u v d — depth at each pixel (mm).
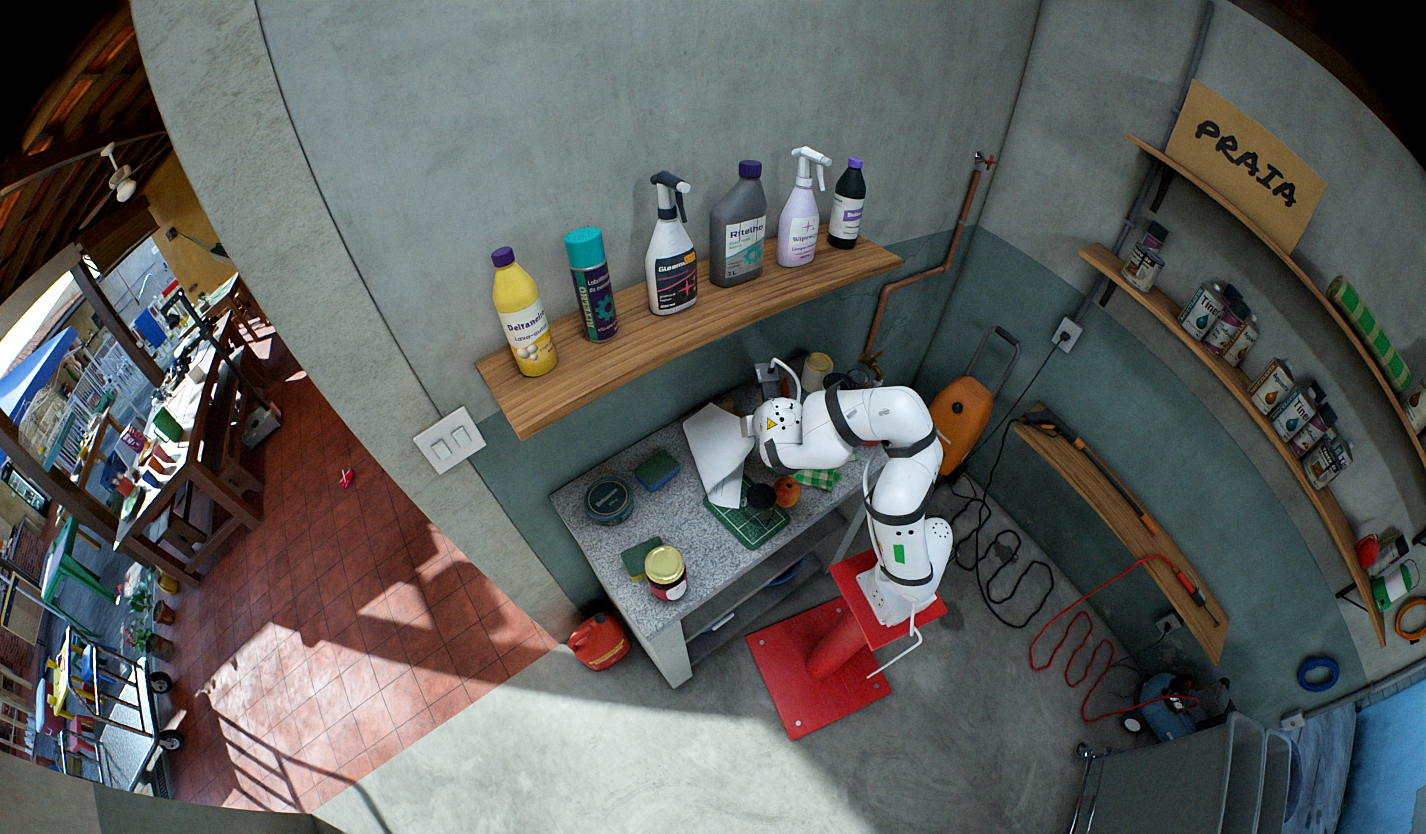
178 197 1783
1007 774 1484
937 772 1515
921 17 504
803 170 656
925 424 603
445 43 272
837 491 1098
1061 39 537
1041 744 1529
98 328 3283
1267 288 517
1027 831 1360
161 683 1383
